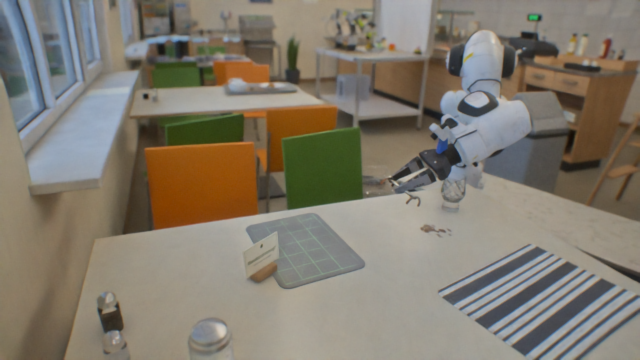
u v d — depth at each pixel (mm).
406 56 4378
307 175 1668
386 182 3292
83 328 736
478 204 1259
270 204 2882
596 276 905
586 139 3434
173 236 1053
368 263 953
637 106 4974
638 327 765
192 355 579
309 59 7838
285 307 807
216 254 978
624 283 886
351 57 4278
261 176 3323
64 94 1743
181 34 6494
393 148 4125
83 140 1286
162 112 2314
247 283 876
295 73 7472
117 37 3184
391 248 1015
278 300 826
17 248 848
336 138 1712
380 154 3944
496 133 883
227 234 1066
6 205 821
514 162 2583
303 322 769
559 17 5809
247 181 1556
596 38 5338
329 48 4912
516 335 736
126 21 4699
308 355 695
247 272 861
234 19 7106
